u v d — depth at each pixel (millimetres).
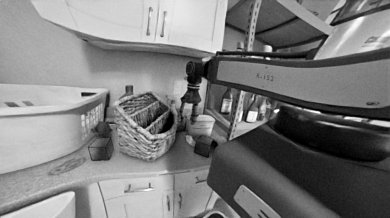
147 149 449
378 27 793
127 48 637
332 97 153
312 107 170
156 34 502
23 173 350
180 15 508
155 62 830
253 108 855
